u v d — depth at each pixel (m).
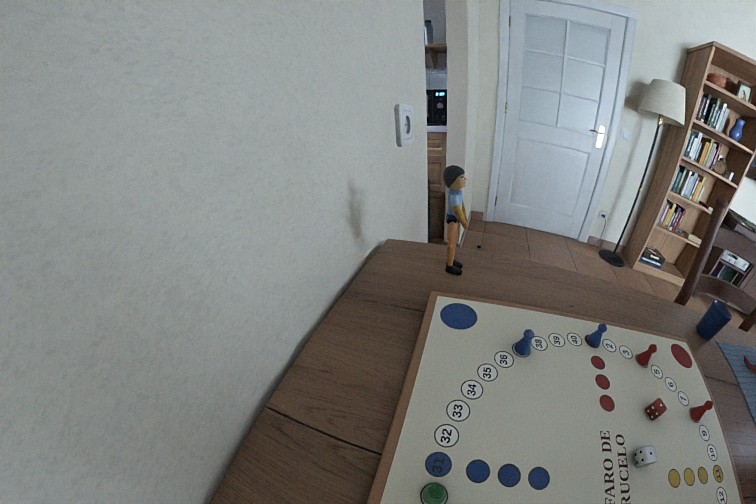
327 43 0.154
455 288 0.327
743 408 0.148
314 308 0.296
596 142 1.323
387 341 0.271
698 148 0.775
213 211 0.138
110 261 0.078
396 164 0.417
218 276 0.159
